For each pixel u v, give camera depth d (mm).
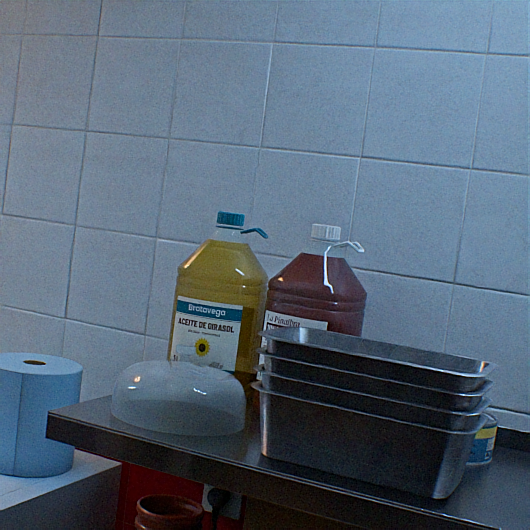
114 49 1808
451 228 1523
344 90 1597
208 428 1381
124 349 1825
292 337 1353
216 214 1721
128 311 1817
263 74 1665
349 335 1347
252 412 1526
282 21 1644
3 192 1949
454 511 1115
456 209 1518
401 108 1553
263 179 1674
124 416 1388
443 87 1518
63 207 1879
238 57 1687
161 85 1763
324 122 1617
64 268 1883
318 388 1208
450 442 1135
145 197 1789
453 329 1528
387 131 1565
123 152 1808
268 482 1202
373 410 1177
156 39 1764
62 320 1892
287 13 1639
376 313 1588
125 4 1792
